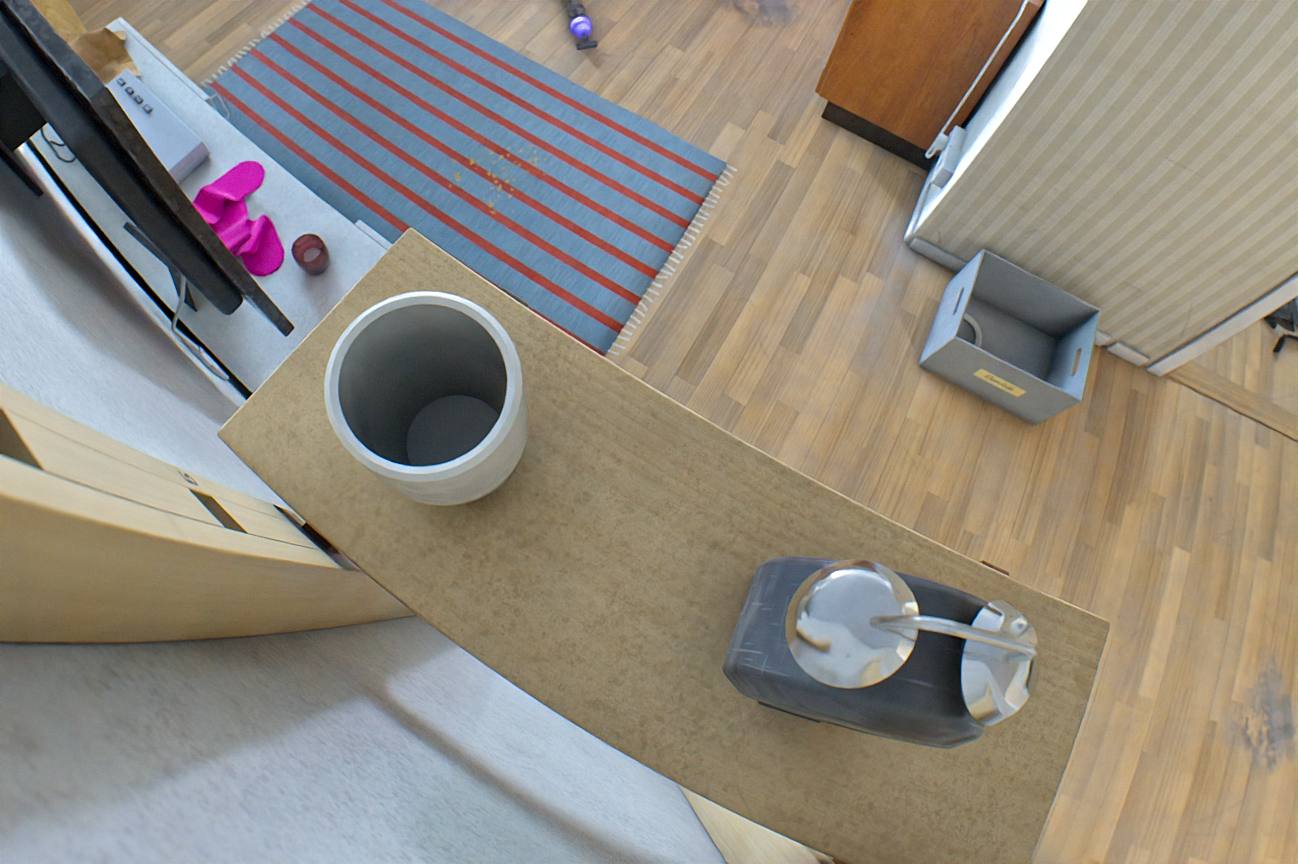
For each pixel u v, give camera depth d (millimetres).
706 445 314
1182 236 1355
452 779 192
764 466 308
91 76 527
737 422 1575
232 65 2197
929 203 1889
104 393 348
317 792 127
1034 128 1444
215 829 86
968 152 1701
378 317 239
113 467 147
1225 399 1568
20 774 63
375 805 139
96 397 325
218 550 158
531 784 235
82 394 306
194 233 690
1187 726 986
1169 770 922
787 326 1750
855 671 156
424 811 153
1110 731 1016
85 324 466
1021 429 1556
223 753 116
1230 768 889
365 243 1344
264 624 207
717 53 2382
